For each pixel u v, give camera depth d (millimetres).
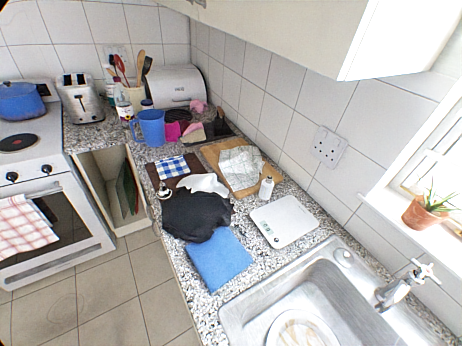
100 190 1418
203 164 969
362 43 293
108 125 1124
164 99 1298
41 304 1251
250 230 734
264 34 418
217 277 592
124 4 1187
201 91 1398
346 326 686
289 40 371
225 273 606
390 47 334
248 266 639
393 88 526
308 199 876
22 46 1082
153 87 1256
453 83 432
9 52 1069
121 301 1307
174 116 1241
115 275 1413
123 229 1590
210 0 548
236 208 800
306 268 671
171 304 1324
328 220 805
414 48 374
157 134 982
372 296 609
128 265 1470
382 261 686
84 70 1278
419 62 417
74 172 1036
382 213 630
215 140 1125
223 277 596
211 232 678
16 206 884
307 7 325
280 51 396
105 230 1378
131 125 917
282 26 375
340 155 703
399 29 317
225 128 1146
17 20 1012
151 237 1646
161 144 1035
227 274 605
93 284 1359
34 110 1069
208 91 1456
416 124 506
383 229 652
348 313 673
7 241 966
